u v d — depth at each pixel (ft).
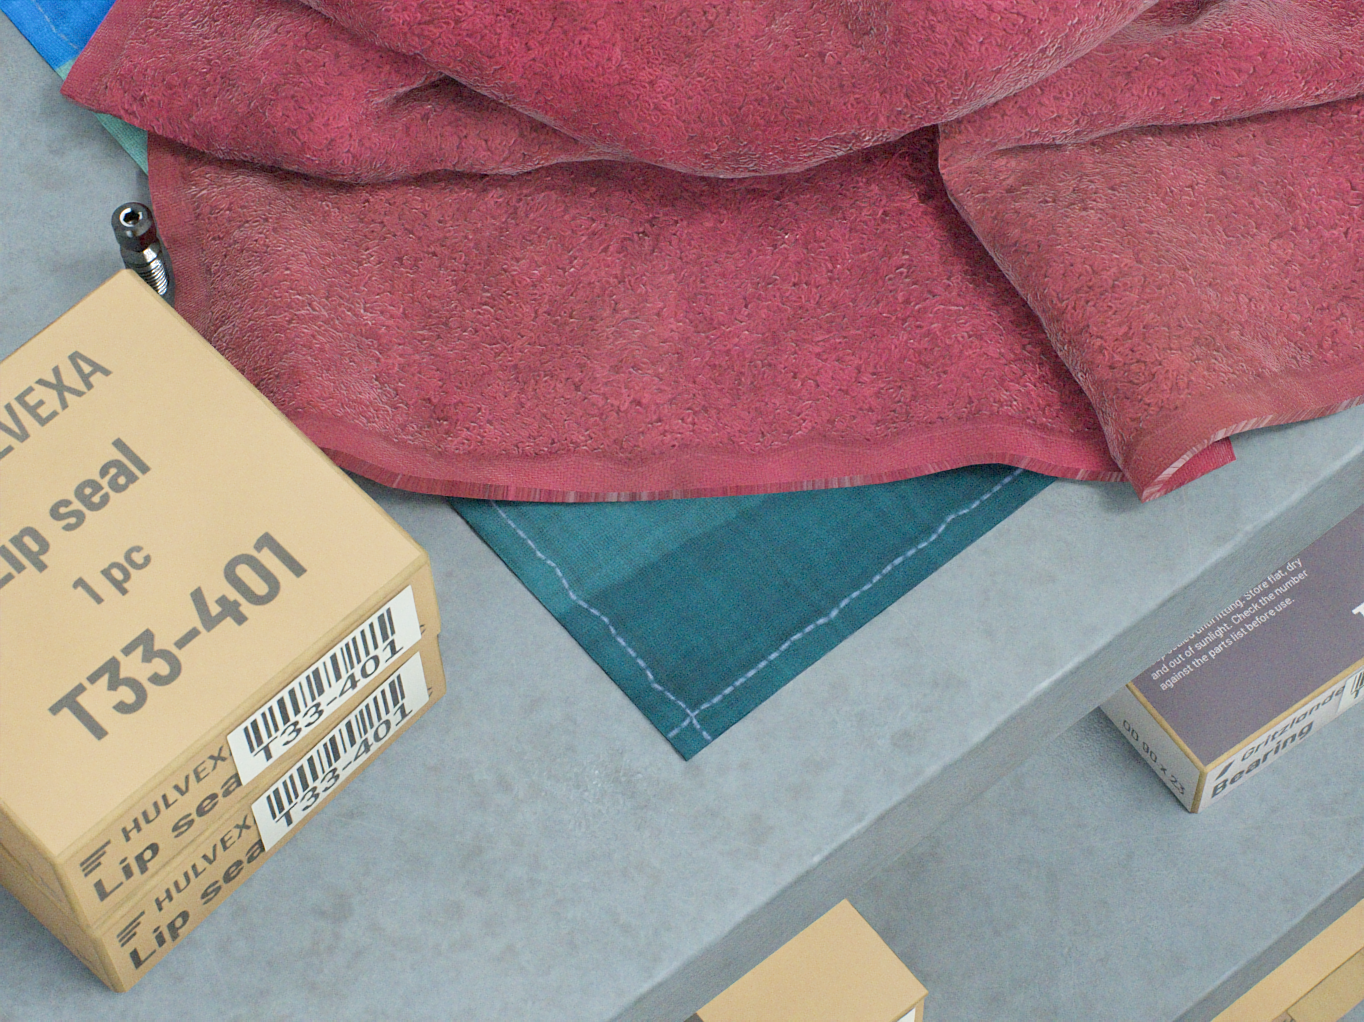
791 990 2.966
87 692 2.046
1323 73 2.376
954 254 2.371
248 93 2.380
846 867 2.242
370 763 2.231
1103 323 2.283
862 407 2.327
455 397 2.334
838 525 2.304
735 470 2.308
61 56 2.490
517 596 2.289
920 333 2.336
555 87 2.319
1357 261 2.372
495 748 2.240
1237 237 2.354
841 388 2.335
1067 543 2.297
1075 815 3.275
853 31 2.261
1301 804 3.275
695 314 2.362
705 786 2.224
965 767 2.254
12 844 2.071
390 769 2.235
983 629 2.270
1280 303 2.341
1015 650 2.263
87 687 2.047
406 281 2.380
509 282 2.378
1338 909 3.292
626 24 2.315
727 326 2.357
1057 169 2.366
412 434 2.308
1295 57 2.370
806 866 2.201
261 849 2.185
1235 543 2.298
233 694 2.043
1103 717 3.321
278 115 2.368
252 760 2.088
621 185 2.412
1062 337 2.301
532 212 2.403
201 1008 2.164
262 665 2.051
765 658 2.261
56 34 2.499
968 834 3.269
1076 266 2.302
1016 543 2.298
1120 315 2.283
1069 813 3.277
